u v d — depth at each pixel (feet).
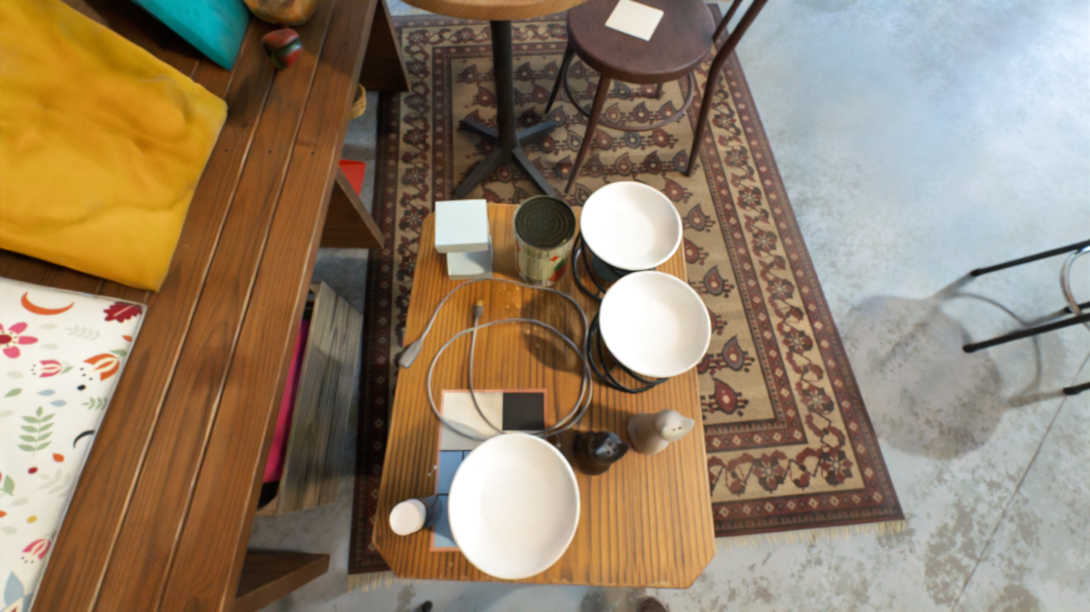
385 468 1.589
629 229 1.639
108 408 2.429
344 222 3.929
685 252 4.480
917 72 5.588
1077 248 3.654
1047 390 4.036
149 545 2.182
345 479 3.602
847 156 5.035
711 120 5.171
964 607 3.365
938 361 4.117
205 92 2.989
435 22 5.699
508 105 3.998
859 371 4.061
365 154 4.876
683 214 4.657
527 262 1.684
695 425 1.675
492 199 4.670
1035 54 5.771
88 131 2.341
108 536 2.193
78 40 2.400
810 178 4.901
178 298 2.687
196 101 2.876
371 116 5.088
